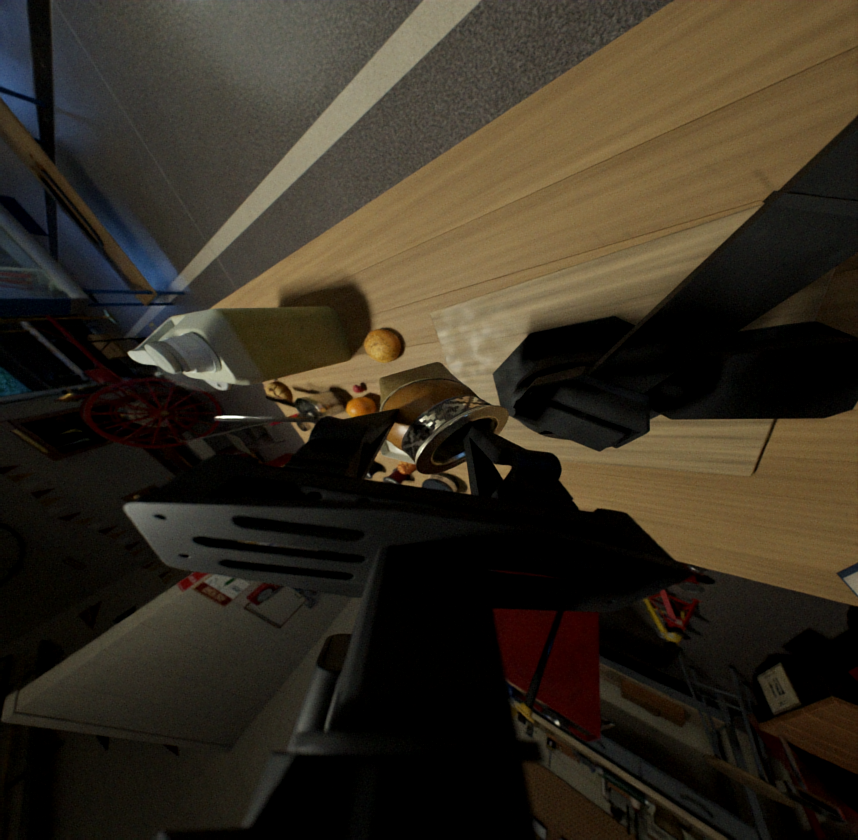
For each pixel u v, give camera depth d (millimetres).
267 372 376
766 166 178
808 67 153
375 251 352
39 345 4190
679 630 1429
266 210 1311
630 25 564
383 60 780
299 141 1035
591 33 591
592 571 68
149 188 1634
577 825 1791
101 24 1134
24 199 2652
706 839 1529
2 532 4042
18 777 2565
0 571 4046
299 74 901
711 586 1408
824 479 268
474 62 699
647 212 216
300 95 938
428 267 331
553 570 68
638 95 185
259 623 2658
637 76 181
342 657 92
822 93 155
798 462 270
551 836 1771
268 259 1513
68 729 1665
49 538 4405
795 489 286
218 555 68
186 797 2257
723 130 177
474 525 56
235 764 2392
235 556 68
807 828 1648
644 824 1759
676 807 1551
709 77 169
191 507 55
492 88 711
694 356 144
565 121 208
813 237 98
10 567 4115
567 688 1336
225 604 2373
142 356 348
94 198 2010
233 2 868
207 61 1019
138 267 2357
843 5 139
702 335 135
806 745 1057
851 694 846
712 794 1816
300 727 74
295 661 3032
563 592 77
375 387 533
